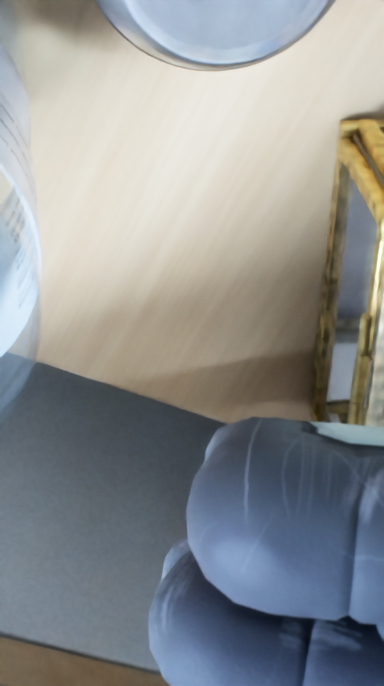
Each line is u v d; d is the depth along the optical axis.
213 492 0.088
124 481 0.581
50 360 0.395
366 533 0.085
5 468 0.547
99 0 0.235
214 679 0.099
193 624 0.099
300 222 0.379
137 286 0.384
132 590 0.520
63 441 0.584
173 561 0.108
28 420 0.585
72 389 0.624
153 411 0.644
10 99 0.273
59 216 0.367
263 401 0.416
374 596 0.086
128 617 0.506
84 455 0.583
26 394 0.601
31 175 0.251
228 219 0.375
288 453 0.088
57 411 0.602
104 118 0.352
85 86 0.346
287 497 0.086
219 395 0.412
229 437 0.093
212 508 0.088
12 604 0.480
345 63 0.353
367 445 0.089
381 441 0.090
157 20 0.233
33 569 0.502
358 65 0.354
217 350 0.402
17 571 0.497
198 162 0.364
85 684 0.464
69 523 0.537
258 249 0.383
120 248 0.376
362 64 0.354
